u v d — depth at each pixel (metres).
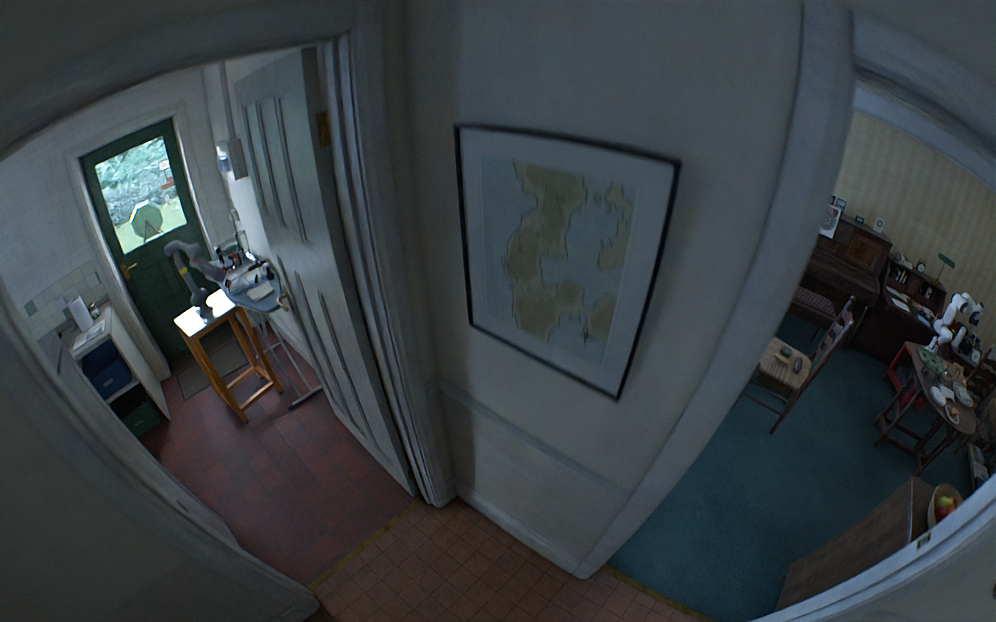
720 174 0.455
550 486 1.220
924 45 0.130
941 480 1.354
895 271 2.338
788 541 1.461
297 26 0.474
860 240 2.371
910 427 1.870
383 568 1.524
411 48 0.672
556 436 1.043
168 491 1.071
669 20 0.370
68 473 0.389
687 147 0.466
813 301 2.511
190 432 2.057
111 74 0.269
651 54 0.419
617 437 0.876
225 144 1.604
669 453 0.757
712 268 0.535
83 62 0.210
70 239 1.433
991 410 1.090
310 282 1.247
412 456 1.523
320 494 1.832
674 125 0.461
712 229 0.505
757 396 2.379
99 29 0.204
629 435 0.845
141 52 0.288
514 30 0.521
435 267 1.015
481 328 1.002
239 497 1.737
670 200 0.499
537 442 1.106
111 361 1.926
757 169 0.413
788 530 1.516
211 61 0.430
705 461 1.989
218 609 0.827
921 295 2.102
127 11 0.226
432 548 1.631
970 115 0.127
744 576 1.363
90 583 0.402
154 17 0.274
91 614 0.374
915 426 1.862
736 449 2.033
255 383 2.487
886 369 2.474
